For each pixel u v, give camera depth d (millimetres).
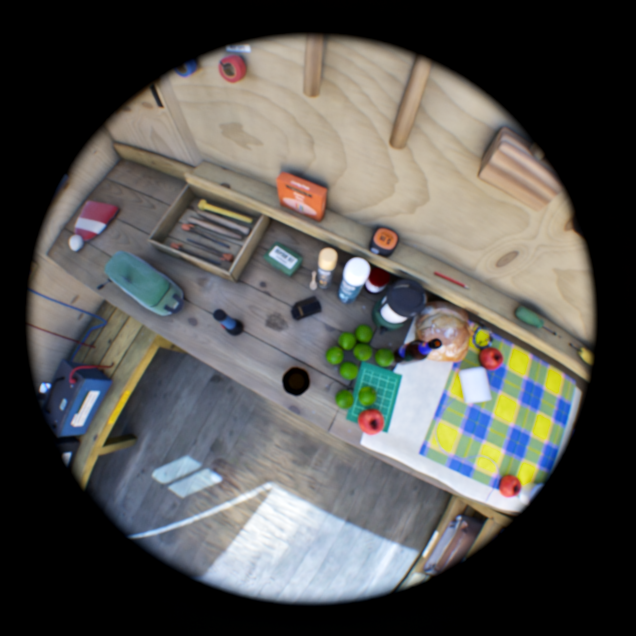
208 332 791
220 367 761
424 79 301
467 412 729
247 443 1513
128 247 874
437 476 680
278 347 780
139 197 939
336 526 1384
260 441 1517
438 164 450
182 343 780
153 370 1624
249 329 795
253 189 754
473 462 688
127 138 871
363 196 624
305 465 1483
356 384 748
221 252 845
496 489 663
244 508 1406
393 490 1443
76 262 858
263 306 817
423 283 669
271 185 758
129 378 1188
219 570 1285
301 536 1365
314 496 1433
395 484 1453
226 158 732
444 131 388
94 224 871
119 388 1173
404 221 632
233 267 772
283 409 1572
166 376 1615
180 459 1475
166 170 943
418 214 588
